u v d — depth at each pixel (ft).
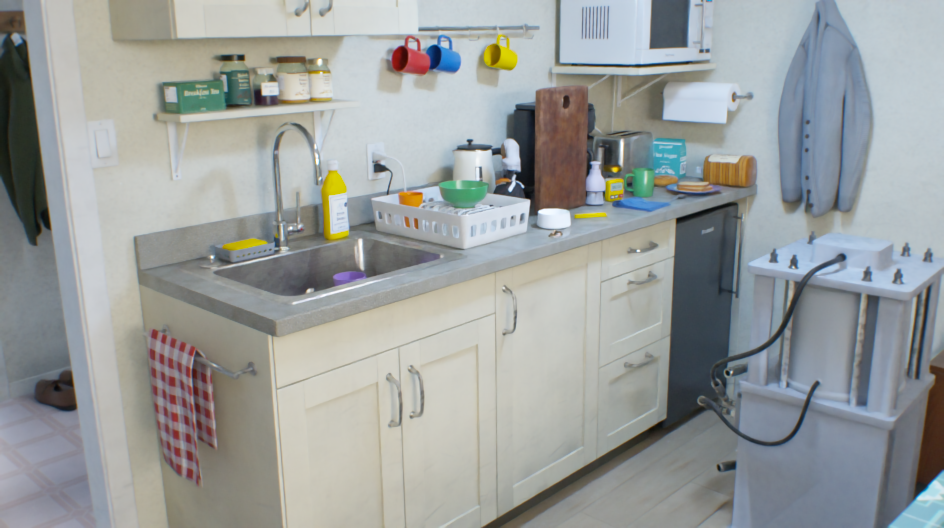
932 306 8.261
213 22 6.477
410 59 8.771
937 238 9.857
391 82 9.165
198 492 7.545
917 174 9.866
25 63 11.495
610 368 9.619
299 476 6.673
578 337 9.110
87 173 7.004
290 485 6.625
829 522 8.202
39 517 9.298
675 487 9.791
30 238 11.844
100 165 7.086
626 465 10.289
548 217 8.763
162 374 6.950
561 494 9.666
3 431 11.332
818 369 8.088
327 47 8.507
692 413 11.650
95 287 7.219
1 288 12.024
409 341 7.274
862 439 7.829
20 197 11.706
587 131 10.130
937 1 9.340
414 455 7.565
